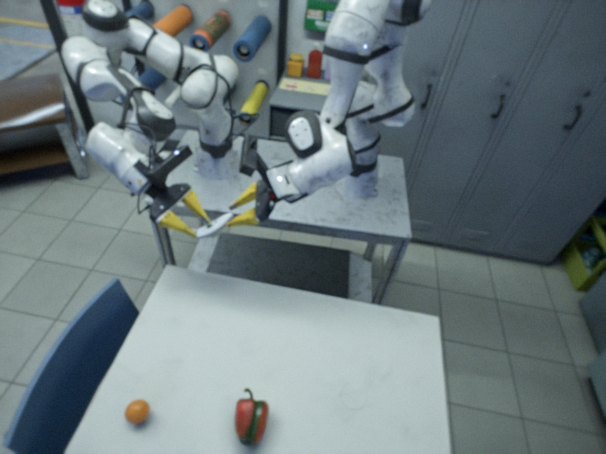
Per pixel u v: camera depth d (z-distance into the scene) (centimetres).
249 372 94.5
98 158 90.9
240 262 180.4
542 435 159.1
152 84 220.5
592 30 140.1
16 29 410.5
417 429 87.8
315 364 97.0
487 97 163.3
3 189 240.7
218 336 100.7
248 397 90.4
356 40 83.0
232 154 140.3
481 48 150.8
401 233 128.6
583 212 193.2
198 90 112.7
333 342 101.5
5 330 176.3
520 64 152.2
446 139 179.8
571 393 172.3
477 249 224.6
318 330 103.7
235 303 107.9
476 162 185.1
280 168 85.8
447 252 227.1
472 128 173.8
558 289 213.0
